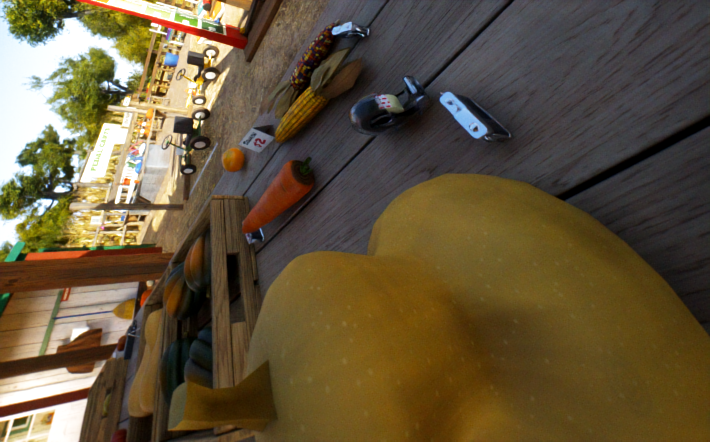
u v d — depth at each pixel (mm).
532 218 143
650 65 182
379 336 96
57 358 2517
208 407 85
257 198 645
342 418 81
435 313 114
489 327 117
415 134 324
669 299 121
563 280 121
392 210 196
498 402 107
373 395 85
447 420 91
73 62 22904
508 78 253
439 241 150
